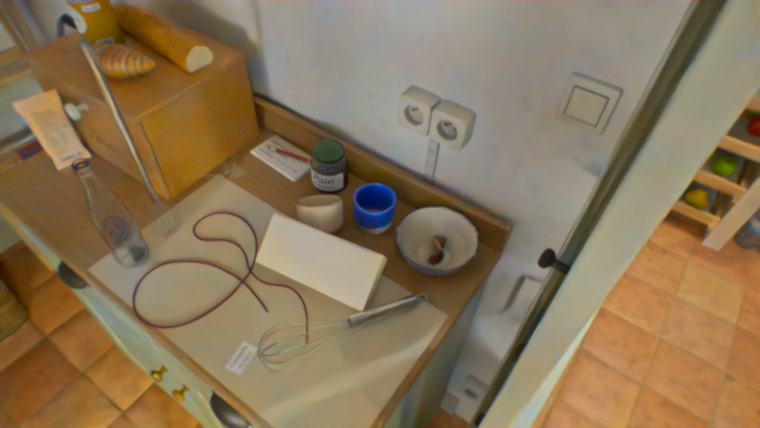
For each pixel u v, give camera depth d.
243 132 1.093
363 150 1.012
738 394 1.665
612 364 1.726
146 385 1.641
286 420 0.719
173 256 0.909
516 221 0.904
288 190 1.029
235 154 1.099
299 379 0.760
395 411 0.837
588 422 1.593
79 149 1.042
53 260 1.142
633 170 0.187
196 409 1.268
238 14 1.021
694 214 2.033
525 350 0.305
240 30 1.050
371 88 0.919
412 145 0.947
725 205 2.047
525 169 0.818
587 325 0.576
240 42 1.076
